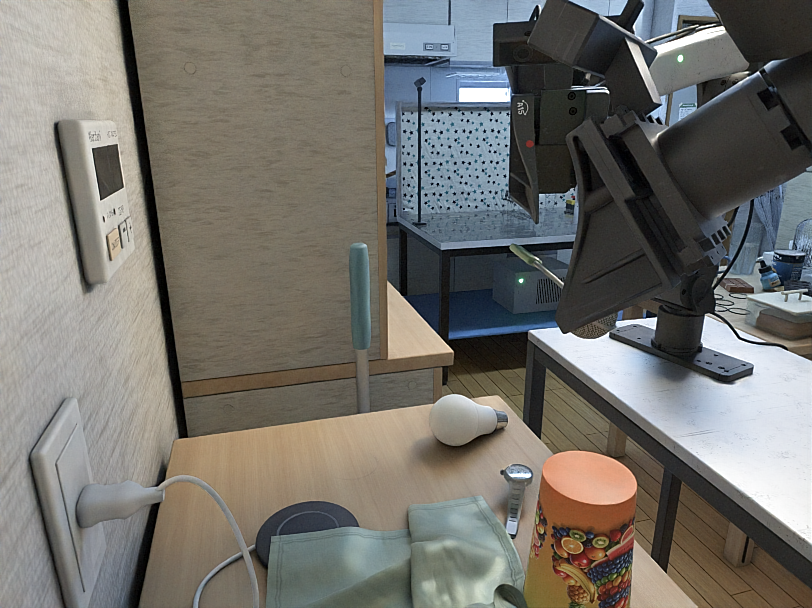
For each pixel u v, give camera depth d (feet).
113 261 1.475
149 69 2.211
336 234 2.600
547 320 9.699
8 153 1.023
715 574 5.260
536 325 9.466
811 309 4.594
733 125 0.914
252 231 2.495
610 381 2.484
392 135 12.167
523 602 1.419
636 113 1.043
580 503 1.235
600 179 1.051
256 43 2.285
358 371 2.590
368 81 2.442
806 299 4.849
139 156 2.314
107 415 1.510
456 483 1.977
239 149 2.383
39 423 1.054
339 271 2.655
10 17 1.089
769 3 0.770
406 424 2.363
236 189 2.426
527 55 1.717
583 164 1.032
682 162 0.966
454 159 10.736
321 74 2.384
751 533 1.726
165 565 1.619
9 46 1.071
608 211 1.055
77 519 1.123
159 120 2.272
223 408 2.698
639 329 3.004
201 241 2.450
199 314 2.539
